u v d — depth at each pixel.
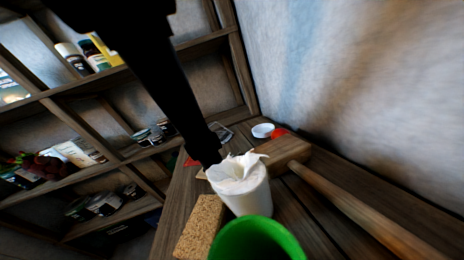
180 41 0.703
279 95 0.437
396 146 0.193
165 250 0.228
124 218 0.846
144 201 0.930
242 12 0.427
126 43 0.109
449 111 0.136
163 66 0.138
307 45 0.258
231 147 0.467
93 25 0.094
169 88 0.157
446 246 0.141
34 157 0.622
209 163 0.329
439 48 0.126
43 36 0.575
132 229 1.089
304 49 0.268
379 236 0.148
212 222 0.218
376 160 0.229
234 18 0.468
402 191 0.196
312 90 0.295
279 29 0.308
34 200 0.856
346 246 0.164
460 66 0.120
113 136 0.877
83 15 0.089
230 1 0.470
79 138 0.720
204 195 0.274
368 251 0.155
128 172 0.691
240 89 0.861
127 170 0.684
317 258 0.163
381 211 0.184
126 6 0.098
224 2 0.443
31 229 0.766
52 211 0.909
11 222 0.715
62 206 0.966
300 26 0.254
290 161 0.273
